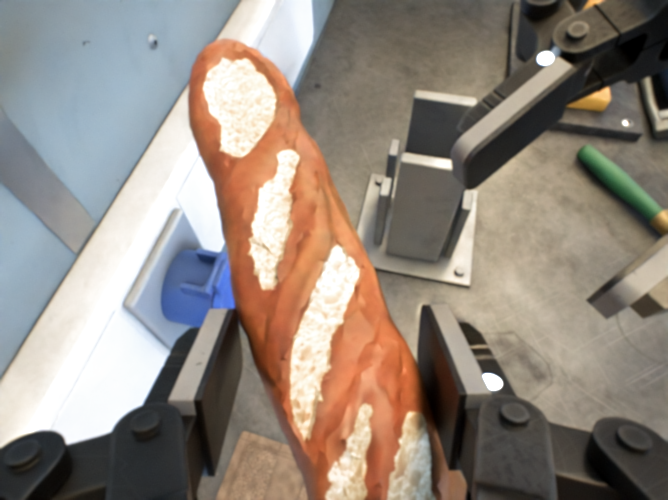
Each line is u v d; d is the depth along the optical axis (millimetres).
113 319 265
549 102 120
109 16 262
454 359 97
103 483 74
